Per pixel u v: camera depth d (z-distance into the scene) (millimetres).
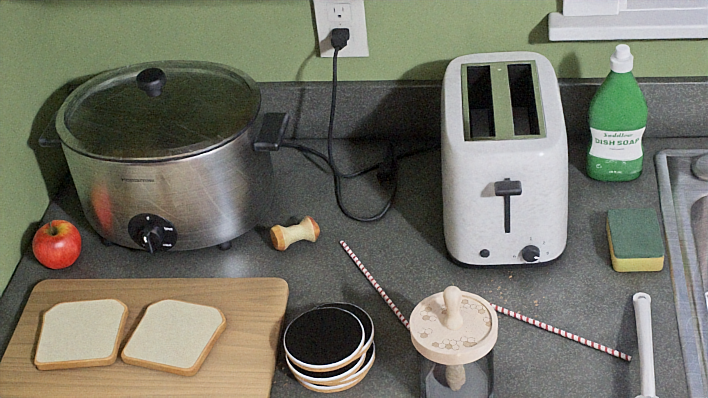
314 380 1309
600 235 1494
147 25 1660
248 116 1475
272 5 1609
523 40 1594
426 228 1541
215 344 1381
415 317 1242
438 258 1490
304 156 1701
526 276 1447
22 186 1592
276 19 1624
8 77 1546
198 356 1351
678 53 1576
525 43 1597
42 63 1656
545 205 1383
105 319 1418
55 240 1515
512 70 1507
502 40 1599
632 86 1482
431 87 1643
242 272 1508
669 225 1490
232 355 1364
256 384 1322
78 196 1679
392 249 1514
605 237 1490
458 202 1395
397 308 1424
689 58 1579
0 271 1526
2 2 1527
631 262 1422
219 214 1502
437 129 1692
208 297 1449
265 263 1517
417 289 1448
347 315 1357
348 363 1307
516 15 1569
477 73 1513
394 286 1456
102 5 1647
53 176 1697
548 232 1411
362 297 1446
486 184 1366
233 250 1545
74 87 1737
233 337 1388
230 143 1452
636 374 1299
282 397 1326
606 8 1525
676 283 1404
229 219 1516
